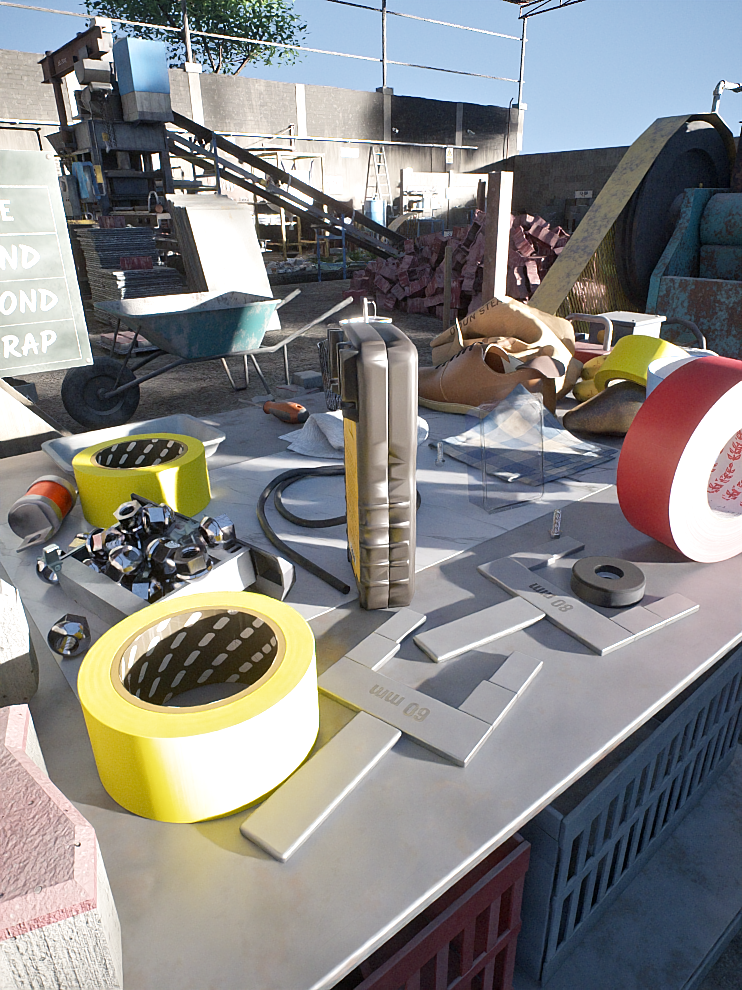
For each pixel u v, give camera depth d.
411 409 0.385
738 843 0.982
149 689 0.352
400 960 0.563
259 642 0.359
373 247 11.314
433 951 0.597
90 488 0.552
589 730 0.343
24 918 0.200
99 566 0.460
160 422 0.778
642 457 0.465
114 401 3.406
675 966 0.825
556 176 21.167
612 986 0.805
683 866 0.949
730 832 0.999
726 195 1.868
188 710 0.288
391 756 0.329
